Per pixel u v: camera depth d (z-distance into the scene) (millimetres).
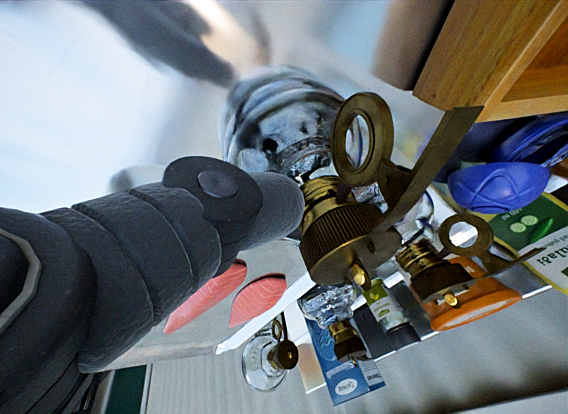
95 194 147
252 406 696
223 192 52
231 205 50
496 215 275
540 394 304
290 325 453
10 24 92
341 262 88
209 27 105
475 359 369
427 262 182
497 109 121
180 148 141
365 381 330
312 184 105
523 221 258
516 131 206
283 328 371
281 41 116
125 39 101
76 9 93
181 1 98
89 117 117
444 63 131
